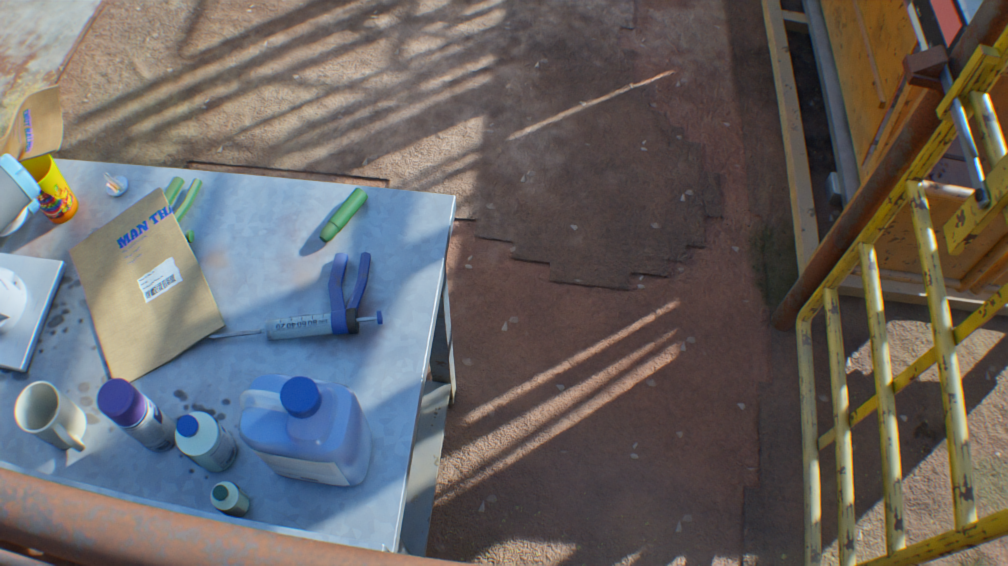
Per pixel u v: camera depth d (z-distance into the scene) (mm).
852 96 2317
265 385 917
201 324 1125
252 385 918
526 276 2219
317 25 2734
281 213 1255
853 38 2291
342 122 2490
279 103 2533
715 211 2344
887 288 2150
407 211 1261
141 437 972
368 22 2745
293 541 518
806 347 1915
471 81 2595
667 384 2057
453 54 2661
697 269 2244
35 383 985
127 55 2665
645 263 2239
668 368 2081
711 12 2842
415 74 2609
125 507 522
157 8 2801
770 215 2341
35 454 1025
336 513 1008
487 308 2164
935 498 1874
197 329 1121
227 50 2668
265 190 1278
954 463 1101
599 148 2458
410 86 2579
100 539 500
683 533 1848
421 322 1159
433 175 2384
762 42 2754
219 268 1199
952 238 1166
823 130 2532
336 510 1010
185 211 1238
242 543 507
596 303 2179
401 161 2411
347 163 2403
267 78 2592
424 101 2544
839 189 2327
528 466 1935
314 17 2757
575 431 1985
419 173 2388
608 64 2655
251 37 2703
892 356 2094
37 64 2659
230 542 507
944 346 1200
